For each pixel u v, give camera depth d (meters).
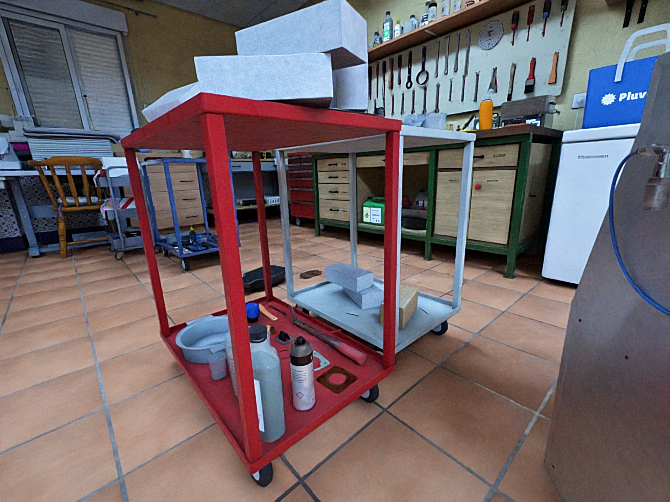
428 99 2.734
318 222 3.275
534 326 1.334
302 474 0.716
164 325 1.086
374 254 2.536
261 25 0.521
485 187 1.938
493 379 1.011
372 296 1.263
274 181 4.909
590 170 1.548
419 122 1.047
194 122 0.506
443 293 1.707
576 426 0.601
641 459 0.451
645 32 1.434
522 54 2.162
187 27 3.839
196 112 0.441
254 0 3.604
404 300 1.126
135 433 0.847
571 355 0.618
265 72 0.487
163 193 3.614
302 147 1.092
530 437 0.796
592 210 1.572
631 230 0.471
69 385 1.055
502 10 2.219
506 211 1.874
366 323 1.146
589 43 1.935
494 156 1.865
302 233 3.499
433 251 2.570
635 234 0.464
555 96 2.103
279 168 1.235
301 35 0.494
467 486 0.680
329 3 0.461
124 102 3.613
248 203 4.246
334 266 1.421
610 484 0.512
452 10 2.487
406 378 1.027
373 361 0.919
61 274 2.272
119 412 0.925
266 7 3.771
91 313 1.603
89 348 1.276
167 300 1.734
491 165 1.887
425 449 0.769
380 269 2.150
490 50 2.303
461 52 2.456
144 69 3.621
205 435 0.831
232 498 0.670
